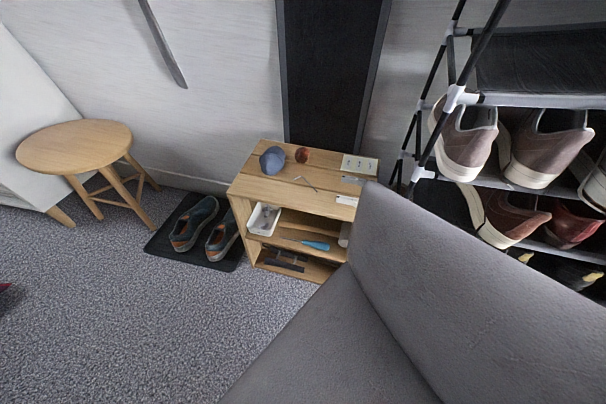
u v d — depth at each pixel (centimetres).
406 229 45.0
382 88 79.4
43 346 101.3
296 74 81.8
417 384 51.4
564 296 36.8
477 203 66.6
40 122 111.5
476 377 39.8
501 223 59.5
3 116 102.9
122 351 98.6
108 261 120.3
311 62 78.5
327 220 101.0
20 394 93.8
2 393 94.4
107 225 132.4
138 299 109.4
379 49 70.8
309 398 48.7
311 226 95.7
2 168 105.0
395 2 65.4
